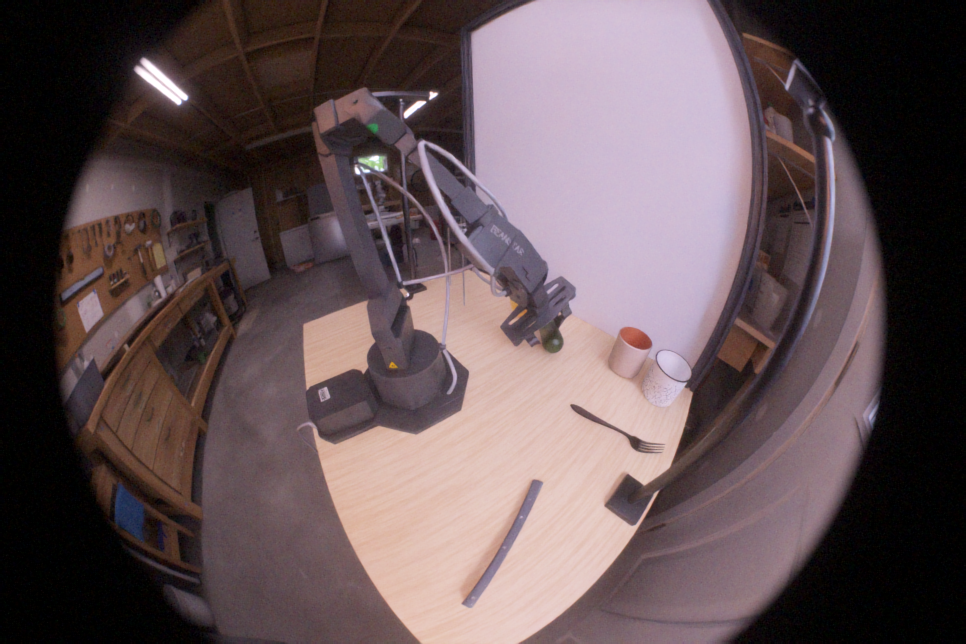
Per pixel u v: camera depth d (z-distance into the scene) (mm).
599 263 473
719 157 142
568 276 563
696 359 314
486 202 708
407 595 104
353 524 178
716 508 154
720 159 143
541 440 298
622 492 191
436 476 256
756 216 117
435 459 279
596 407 336
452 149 5588
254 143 1589
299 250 3949
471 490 238
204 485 368
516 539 174
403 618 72
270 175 3097
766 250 334
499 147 561
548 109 380
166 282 781
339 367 435
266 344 1645
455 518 203
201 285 1098
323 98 1571
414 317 602
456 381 399
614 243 422
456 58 1328
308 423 293
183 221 911
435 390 355
